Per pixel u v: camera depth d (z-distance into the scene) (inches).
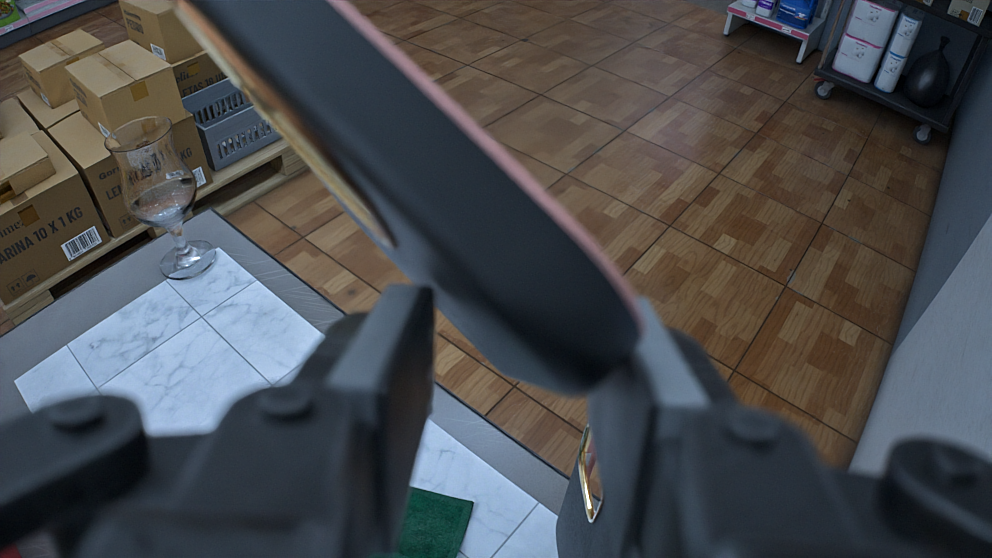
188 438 2.18
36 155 58.74
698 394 2.43
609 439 3.08
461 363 65.30
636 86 113.09
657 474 2.32
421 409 3.40
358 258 76.16
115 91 60.00
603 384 3.38
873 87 107.85
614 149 96.63
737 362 66.76
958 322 45.82
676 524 2.08
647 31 133.71
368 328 2.93
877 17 100.25
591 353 2.26
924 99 101.93
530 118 102.28
